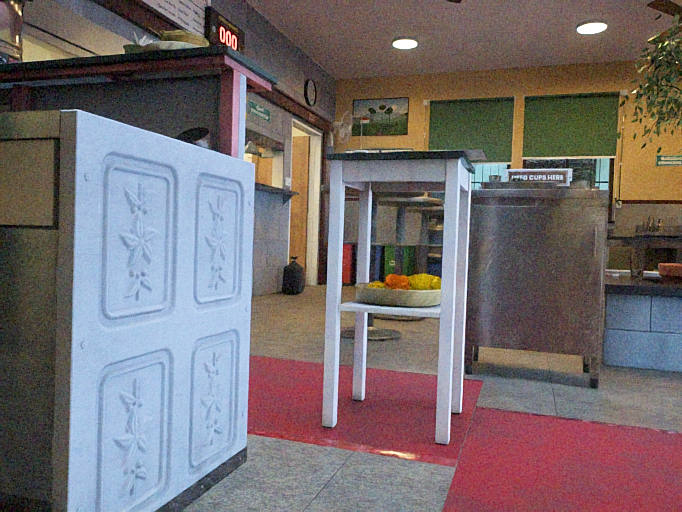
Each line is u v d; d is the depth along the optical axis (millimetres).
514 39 6366
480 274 2637
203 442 1374
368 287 1859
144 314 1141
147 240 1129
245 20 5556
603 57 6871
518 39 6362
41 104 1746
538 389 2485
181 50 1471
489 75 7482
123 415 1094
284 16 5931
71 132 945
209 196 1353
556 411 2161
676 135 6795
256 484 1429
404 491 1419
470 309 2655
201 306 1340
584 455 1701
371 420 1957
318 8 5696
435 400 2236
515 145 7389
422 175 1750
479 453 1684
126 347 1081
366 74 7877
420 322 4456
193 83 1571
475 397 2301
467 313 2678
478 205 2857
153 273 1163
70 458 959
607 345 3041
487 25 5988
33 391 991
